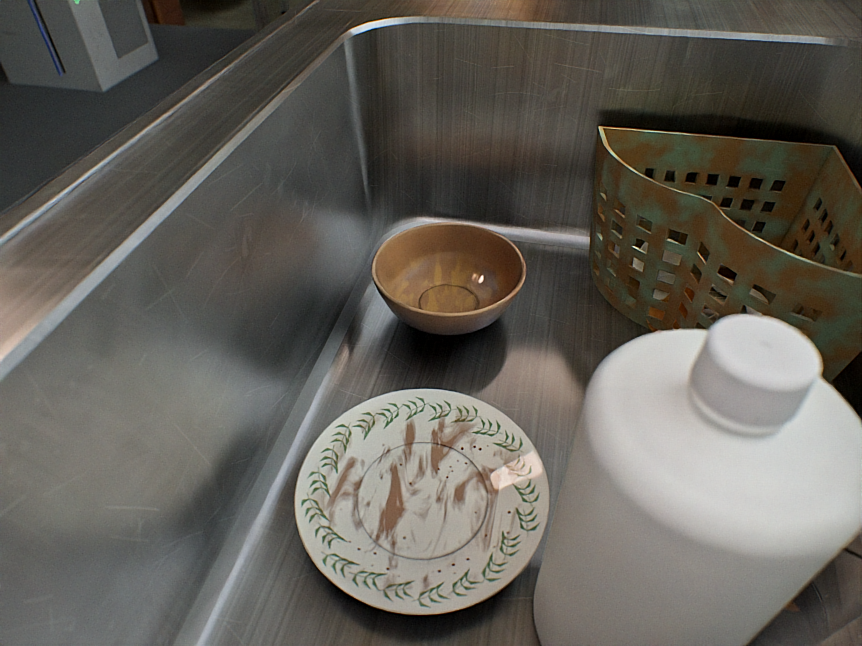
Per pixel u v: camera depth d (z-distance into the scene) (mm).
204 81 362
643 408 191
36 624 215
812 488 170
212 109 339
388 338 469
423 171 545
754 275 361
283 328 386
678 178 472
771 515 165
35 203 259
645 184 405
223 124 323
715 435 181
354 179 485
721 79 445
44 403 209
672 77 452
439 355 455
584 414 202
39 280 224
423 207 568
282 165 363
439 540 339
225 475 333
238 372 336
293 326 400
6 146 1578
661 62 447
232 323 325
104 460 240
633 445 182
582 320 481
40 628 217
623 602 210
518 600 319
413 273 502
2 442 195
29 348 201
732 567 170
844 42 412
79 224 252
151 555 276
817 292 338
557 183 525
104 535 245
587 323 479
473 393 426
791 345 171
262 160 339
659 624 206
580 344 461
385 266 480
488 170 533
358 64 461
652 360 207
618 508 186
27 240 243
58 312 213
